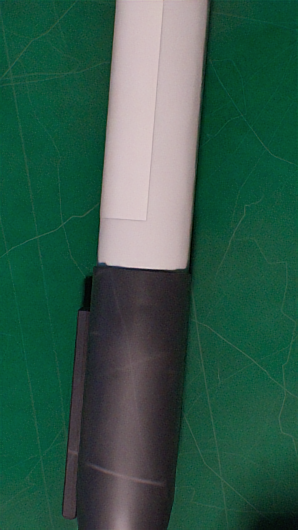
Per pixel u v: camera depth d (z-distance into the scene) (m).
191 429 0.223
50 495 0.224
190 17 0.209
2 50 0.223
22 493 0.224
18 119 0.224
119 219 0.209
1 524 0.225
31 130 0.223
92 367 0.211
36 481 0.224
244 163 0.222
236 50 0.222
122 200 0.209
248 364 0.223
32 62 0.223
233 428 0.223
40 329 0.224
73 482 0.218
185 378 0.223
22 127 0.224
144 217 0.207
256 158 0.222
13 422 0.224
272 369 0.222
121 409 0.208
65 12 0.223
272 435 0.223
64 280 0.224
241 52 0.222
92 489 0.210
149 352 0.208
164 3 0.207
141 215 0.208
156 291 0.208
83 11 0.223
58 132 0.223
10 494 0.225
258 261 0.222
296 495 0.223
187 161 0.210
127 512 0.208
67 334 0.224
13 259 0.224
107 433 0.208
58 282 0.224
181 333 0.212
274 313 0.222
